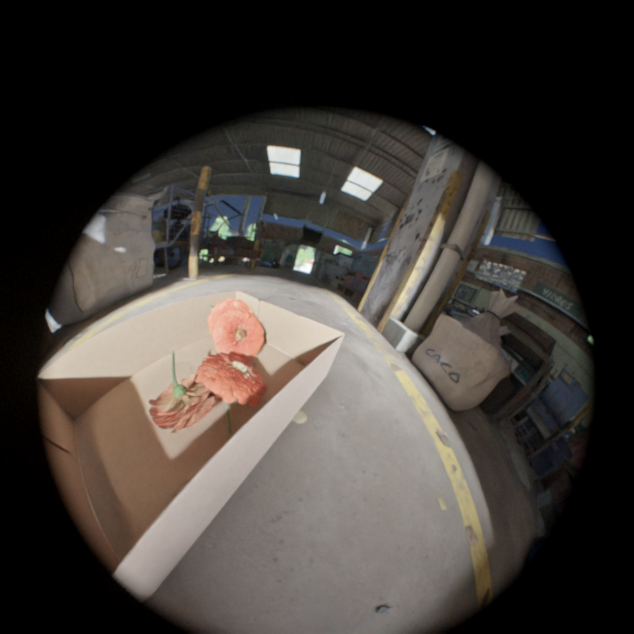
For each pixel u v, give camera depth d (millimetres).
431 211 279
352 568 80
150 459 91
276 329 292
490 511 128
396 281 628
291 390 127
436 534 110
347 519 126
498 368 243
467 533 100
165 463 99
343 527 118
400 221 504
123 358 113
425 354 517
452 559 70
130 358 127
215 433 152
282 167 2833
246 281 936
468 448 284
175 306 171
